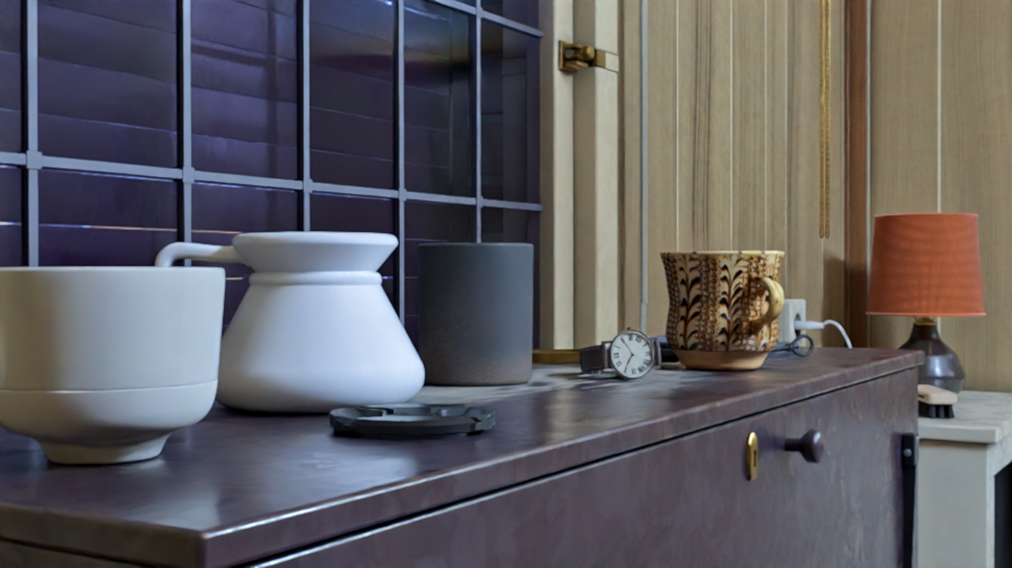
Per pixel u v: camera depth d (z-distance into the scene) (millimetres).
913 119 2245
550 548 561
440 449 533
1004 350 2167
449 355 818
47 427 470
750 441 786
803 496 891
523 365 832
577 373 937
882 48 2273
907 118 2250
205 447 540
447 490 477
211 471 475
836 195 2241
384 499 441
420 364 704
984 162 2181
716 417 725
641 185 1430
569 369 976
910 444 1152
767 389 809
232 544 374
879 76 2276
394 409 613
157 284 474
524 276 831
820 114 1940
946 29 2213
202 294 494
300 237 662
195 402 496
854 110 2295
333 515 416
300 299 668
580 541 587
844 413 984
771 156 1926
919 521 1722
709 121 1698
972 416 1797
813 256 2120
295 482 449
